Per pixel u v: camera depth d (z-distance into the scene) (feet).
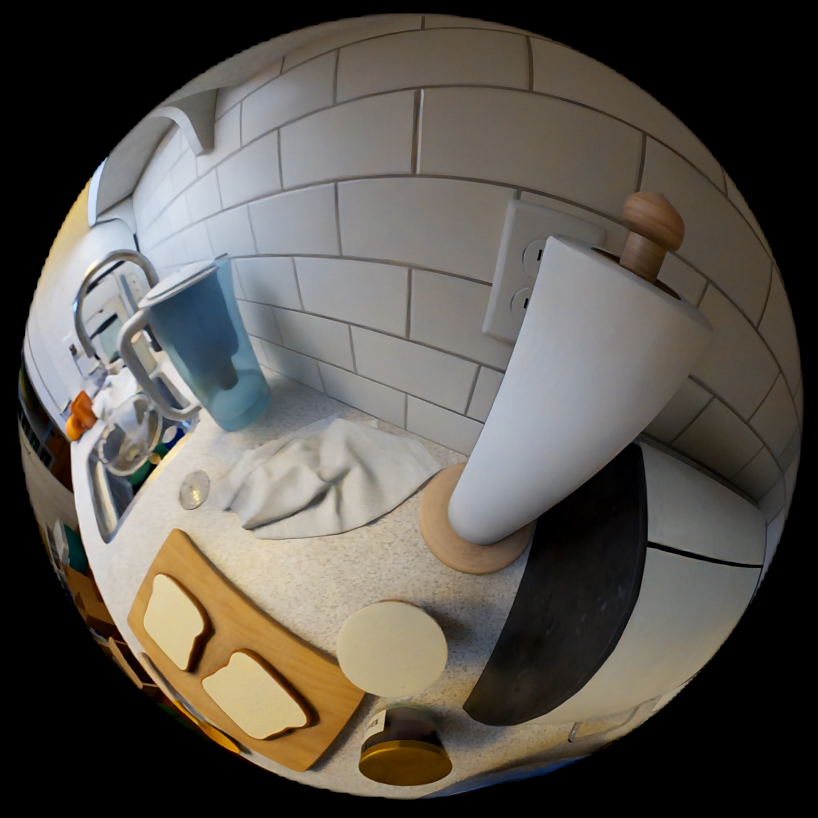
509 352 0.678
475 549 0.802
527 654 0.395
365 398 1.186
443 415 1.007
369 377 1.061
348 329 0.917
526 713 0.206
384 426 1.226
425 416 1.066
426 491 0.962
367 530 0.885
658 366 0.175
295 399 1.323
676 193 0.164
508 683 0.353
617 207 0.284
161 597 0.439
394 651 0.359
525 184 0.355
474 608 0.686
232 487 0.876
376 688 0.292
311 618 0.631
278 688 0.355
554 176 0.312
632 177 0.214
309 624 0.614
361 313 0.833
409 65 0.185
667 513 0.327
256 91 0.234
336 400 1.329
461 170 0.389
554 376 0.281
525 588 0.666
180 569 0.580
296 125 0.373
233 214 0.708
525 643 0.442
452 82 0.212
